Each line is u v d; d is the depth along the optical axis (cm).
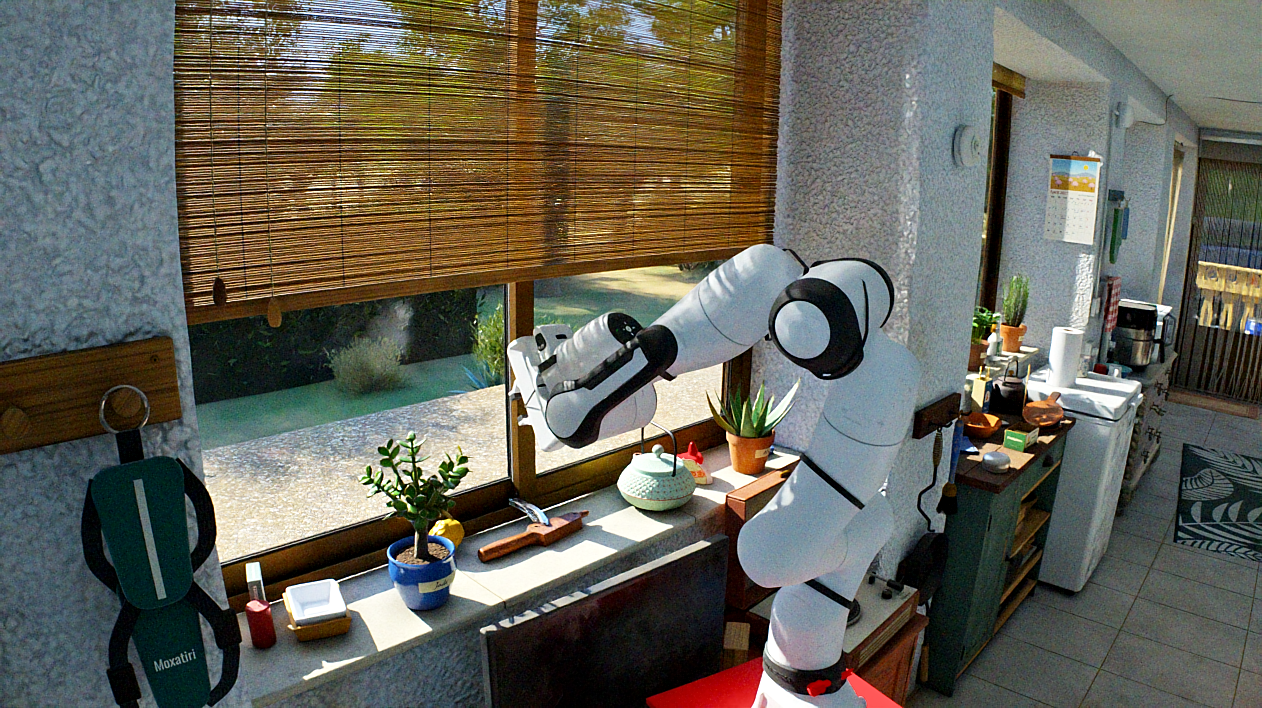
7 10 51.0
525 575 142.6
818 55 186.8
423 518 124.3
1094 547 297.7
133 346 63.8
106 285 62.5
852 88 181.9
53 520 61.7
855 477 95.2
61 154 57.3
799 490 99.3
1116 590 302.3
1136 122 447.4
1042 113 326.4
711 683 124.4
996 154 338.5
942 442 196.5
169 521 64.3
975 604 235.1
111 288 62.9
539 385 128.9
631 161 161.1
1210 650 252.5
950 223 191.1
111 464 65.3
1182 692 230.4
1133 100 350.9
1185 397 597.3
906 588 182.0
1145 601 291.4
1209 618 274.1
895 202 179.8
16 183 55.0
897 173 178.0
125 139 61.2
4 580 58.6
